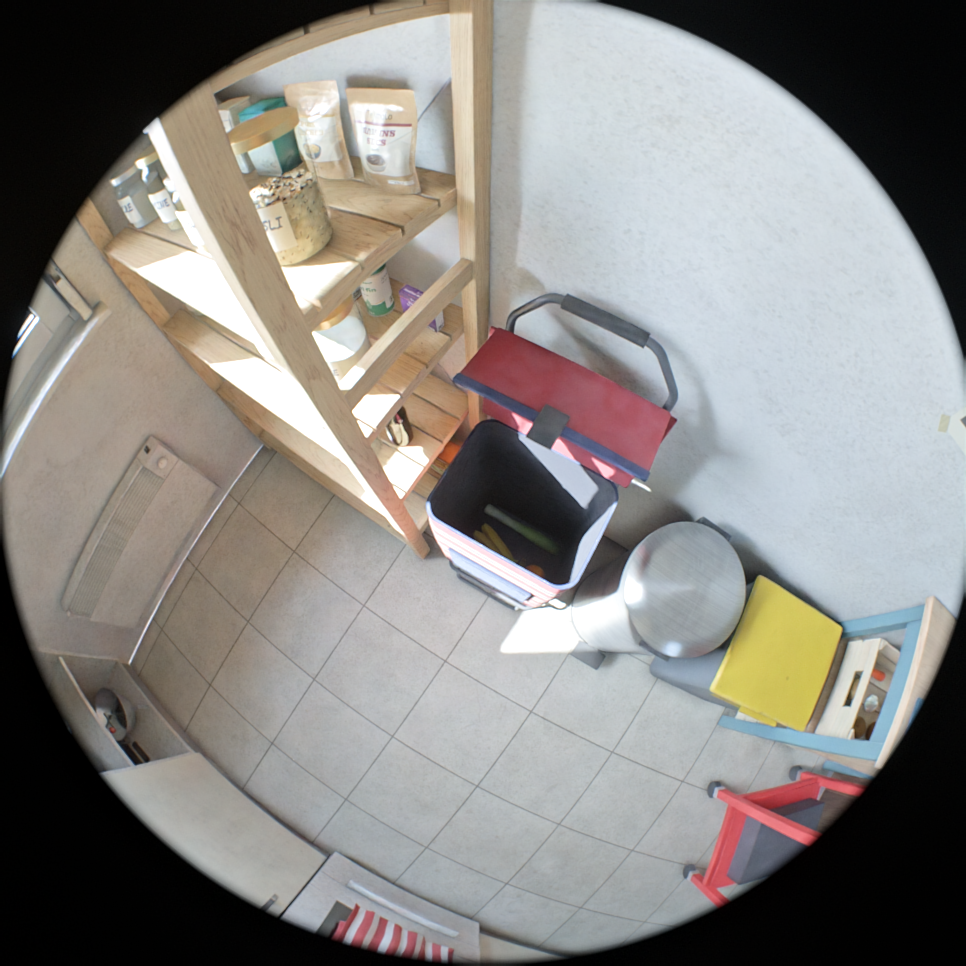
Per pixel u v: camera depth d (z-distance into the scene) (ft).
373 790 3.788
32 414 1.768
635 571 2.751
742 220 1.227
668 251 1.583
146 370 2.994
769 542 2.917
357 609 4.559
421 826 3.634
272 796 3.643
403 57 1.205
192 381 3.628
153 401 3.248
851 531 2.141
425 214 1.668
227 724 3.948
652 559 2.743
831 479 1.971
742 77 0.711
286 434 3.645
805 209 0.997
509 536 4.511
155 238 1.739
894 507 1.706
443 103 1.409
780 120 0.768
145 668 4.087
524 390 2.064
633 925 2.919
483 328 2.754
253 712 4.042
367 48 1.186
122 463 3.160
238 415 4.348
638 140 1.188
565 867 3.406
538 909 3.141
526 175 1.621
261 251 0.963
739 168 1.044
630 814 3.663
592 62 0.955
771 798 3.005
